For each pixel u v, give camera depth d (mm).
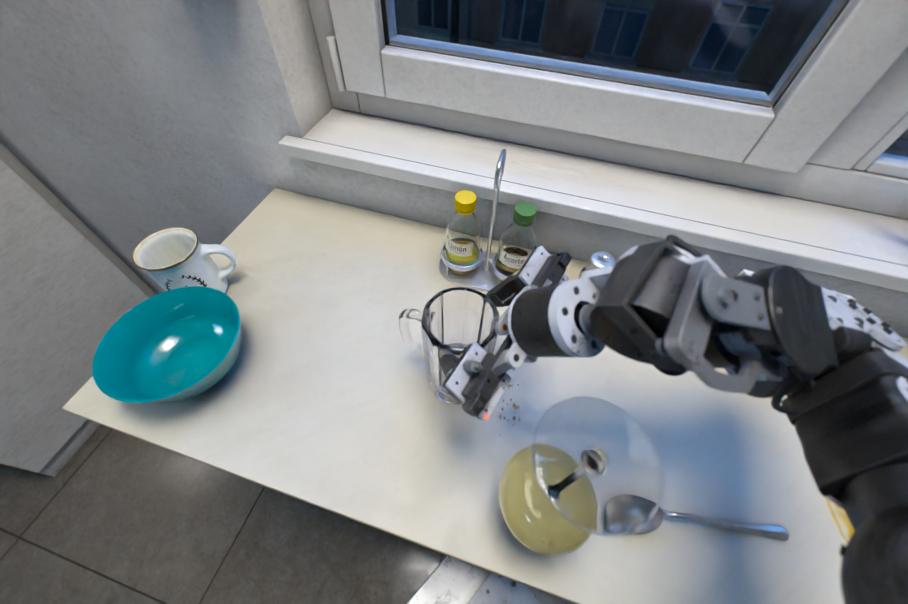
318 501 405
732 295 189
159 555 1085
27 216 959
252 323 538
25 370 1036
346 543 1117
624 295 203
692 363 194
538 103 538
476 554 381
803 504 418
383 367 503
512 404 477
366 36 538
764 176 543
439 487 417
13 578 1044
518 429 459
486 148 608
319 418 459
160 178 815
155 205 907
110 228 1077
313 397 475
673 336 183
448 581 701
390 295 576
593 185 558
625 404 482
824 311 239
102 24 558
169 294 488
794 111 456
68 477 1199
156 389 458
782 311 211
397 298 573
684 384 502
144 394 443
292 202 699
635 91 494
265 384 483
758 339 201
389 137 619
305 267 604
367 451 438
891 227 521
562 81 508
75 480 1195
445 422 461
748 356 240
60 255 1048
